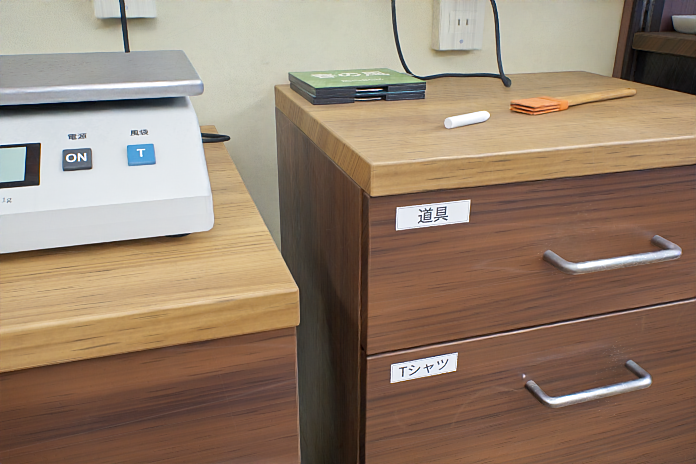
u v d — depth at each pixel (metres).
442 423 0.646
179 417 0.429
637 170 0.599
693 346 0.722
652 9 0.963
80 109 0.521
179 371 0.415
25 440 0.400
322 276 0.711
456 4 0.870
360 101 0.745
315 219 0.712
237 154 0.881
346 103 0.732
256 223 0.515
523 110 0.685
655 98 0.772
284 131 0.824
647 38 0.942
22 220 0.426
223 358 0.422
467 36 0.893
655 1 0.959
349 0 0.849
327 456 0.801
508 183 0.560
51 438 0.405
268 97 0.864
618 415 0.728
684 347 0.718
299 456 0.475
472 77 0.923
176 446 0.437
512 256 0.592
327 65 0.873
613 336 0.675
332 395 0.733
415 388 0.617
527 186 0.567
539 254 0.601
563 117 0.666
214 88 0.838
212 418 0.437
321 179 0.664
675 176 0.616
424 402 0.627
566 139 0.577
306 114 0.695
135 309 0.383
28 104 0.526
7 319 0.371
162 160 0.473
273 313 0.412
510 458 0.698
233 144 0.874
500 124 0.634
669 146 0.589
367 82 0.746
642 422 0.746
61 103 0.533
